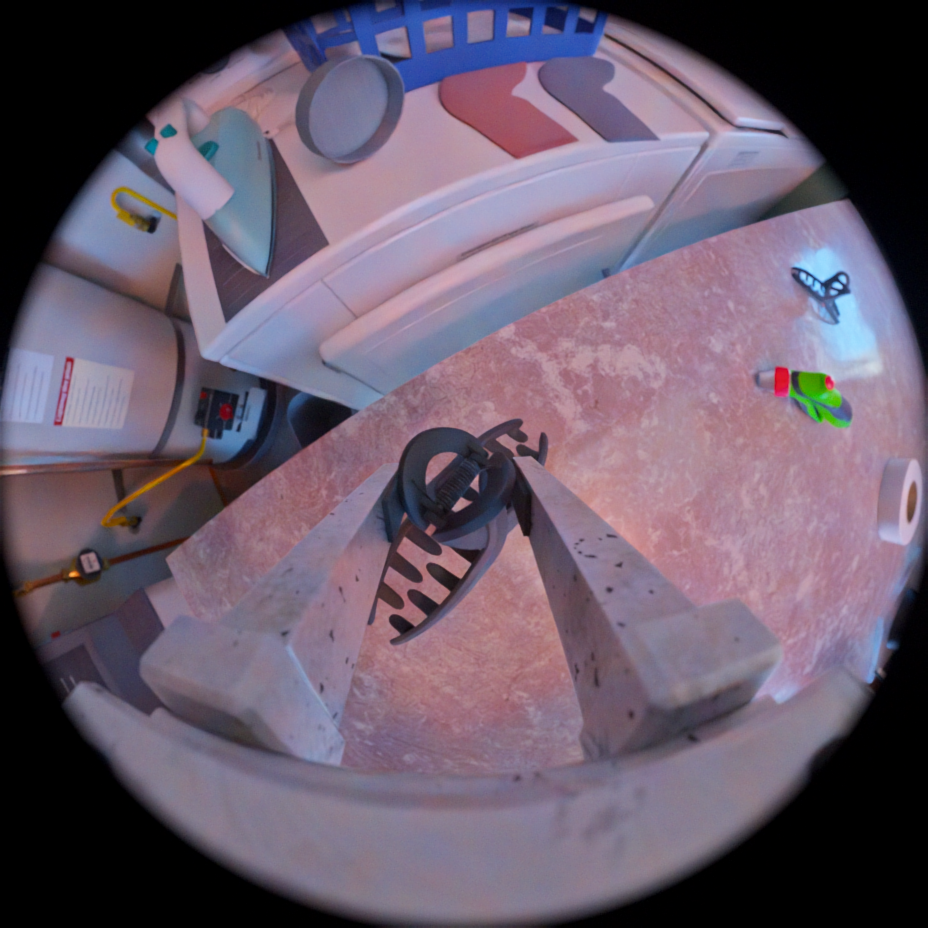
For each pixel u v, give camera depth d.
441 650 0.300
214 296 0.236
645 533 0.286
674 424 0.281
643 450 0.284
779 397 0.270
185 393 0.689
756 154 0.237
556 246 0.351
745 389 0.274
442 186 0.222
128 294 0.582
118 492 0.684
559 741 0.297
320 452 0.300
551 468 0.289
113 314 0.417
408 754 0.308
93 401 0.398
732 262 0.268
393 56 0.193
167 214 0.461
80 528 0.501
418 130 0.220
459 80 0.209
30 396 0.232
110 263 0.445
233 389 0.899
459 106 0.213
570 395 0.286
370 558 0.071
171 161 0.103
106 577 0.532
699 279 0.273
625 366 0.282
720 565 0.281
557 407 0.287
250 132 0.179
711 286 0.272
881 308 0.239
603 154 0.228
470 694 0.300
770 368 0.270
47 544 0.369
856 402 0.258
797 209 0.438
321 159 0.227
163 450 0.692
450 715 0.302
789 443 0.271
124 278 0.525
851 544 0.264
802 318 0.262
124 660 0.343
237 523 0.309
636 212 0.328
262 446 1.125
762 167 0.280
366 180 0.225
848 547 0.265
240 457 1.191
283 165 0.226
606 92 0.201
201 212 0.156
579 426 0.286
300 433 0.932
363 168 0.225
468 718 0.301
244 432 0.994
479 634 0.297
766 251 0.262
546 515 0.069
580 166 0.243
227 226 0.172
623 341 0.281
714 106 0.187
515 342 0.287
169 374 0.617
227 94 0.213
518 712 0.298
